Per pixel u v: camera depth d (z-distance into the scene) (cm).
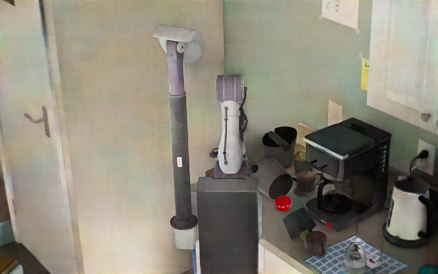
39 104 365.0
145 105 369.7
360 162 282.4
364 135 288.5
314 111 344.3
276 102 364.7
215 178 243.1
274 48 354.5
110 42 346.4
